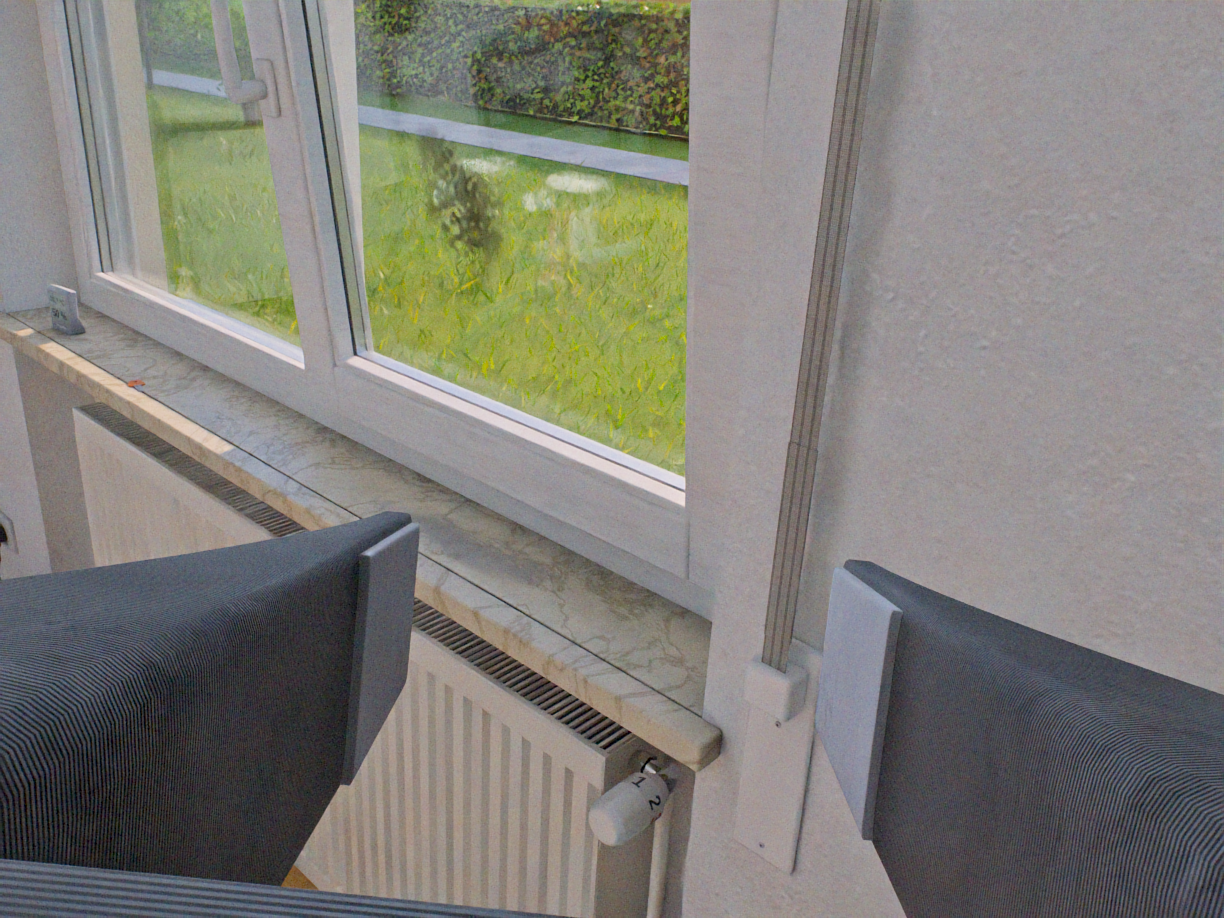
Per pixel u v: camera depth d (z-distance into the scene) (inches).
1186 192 22.27
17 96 71.76
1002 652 3.14
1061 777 2.53
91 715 1.99
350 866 61.15
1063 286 24.46
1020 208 24.69
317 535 3.99
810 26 27.17
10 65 70.92
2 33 70.04
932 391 27.39
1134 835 2.18
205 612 2.63
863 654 4.27
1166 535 24.30
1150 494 24.31
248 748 2.86
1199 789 2.09
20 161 73.07
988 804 2.94
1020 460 26.23
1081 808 2.41
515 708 45.19
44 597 2.57
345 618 3.82
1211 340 22.65
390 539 4.40
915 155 26.11
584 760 42.74
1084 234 23.86
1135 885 2.15
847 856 33.49
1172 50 21.81
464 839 51.07
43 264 76.14
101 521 74.55
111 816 2.05
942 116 25.40
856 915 33.87
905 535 29.04
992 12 24.03
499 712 46.11
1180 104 21.95
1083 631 26.24
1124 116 22.71
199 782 2.51
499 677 47.85
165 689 2.28
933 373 27.24
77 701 1.97
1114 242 23.48
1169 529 24.22
